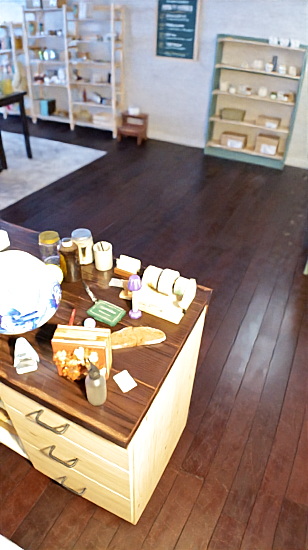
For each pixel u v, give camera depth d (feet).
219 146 16.487
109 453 3.254
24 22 17.061
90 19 15.584
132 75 17.373
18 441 5.274
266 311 8.335
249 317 8.150
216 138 17.273
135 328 3.628
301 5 12.596
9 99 13.347
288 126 15.493
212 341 7.520
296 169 15.945
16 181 13.680
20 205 12.132
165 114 17.757
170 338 3.602
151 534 4.586
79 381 3.158
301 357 7.260
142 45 16.297
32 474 5.195
